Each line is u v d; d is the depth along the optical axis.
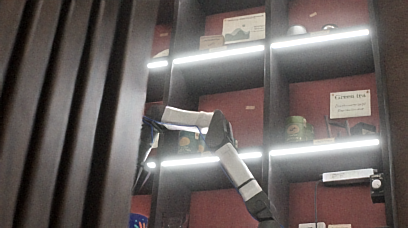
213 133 1.774
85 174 0.420
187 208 2.168
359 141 1.783
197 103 2.398
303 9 2.454
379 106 1.809
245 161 1.959
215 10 2.597
